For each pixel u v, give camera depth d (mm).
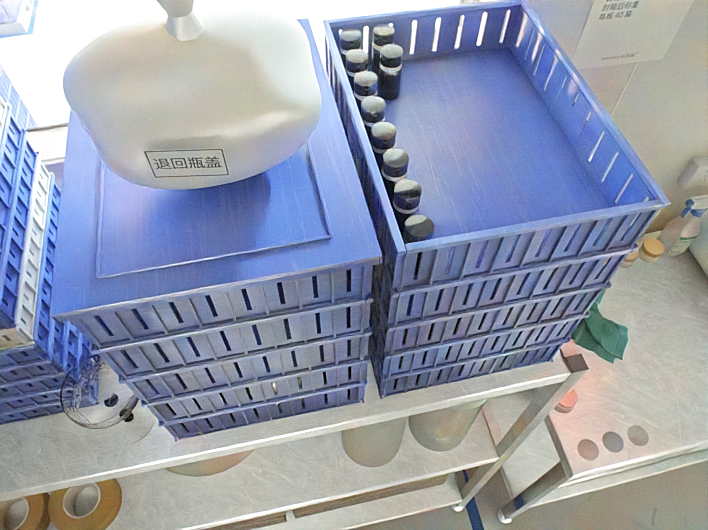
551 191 682
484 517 1887
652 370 1385
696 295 1509
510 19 803
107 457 818
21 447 825
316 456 1331
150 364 614
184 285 507
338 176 583
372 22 759
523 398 1896
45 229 773
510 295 678
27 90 3110
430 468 1318
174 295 506
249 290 543
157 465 825
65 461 814
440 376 861
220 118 492
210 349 615
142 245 531
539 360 901
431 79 799
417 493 1769
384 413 860
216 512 1259
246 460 1324
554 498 1716
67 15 3524
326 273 530
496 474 1967
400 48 724
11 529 1230
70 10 3556
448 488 1778
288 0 3622
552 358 906
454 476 1799
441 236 642
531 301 692
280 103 506
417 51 814
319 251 529
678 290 1517
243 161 526
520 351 830
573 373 899
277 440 848
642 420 1313
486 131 740
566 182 690
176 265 519
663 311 1480
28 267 709
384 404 868
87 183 575
